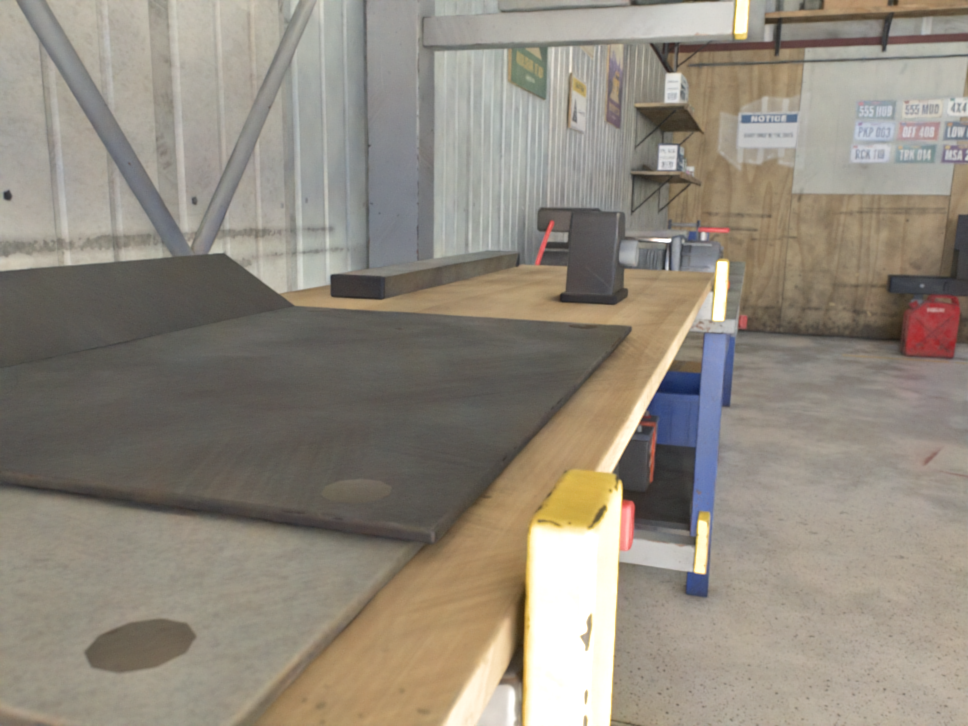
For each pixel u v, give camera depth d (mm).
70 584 238
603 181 4238
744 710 1815
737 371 5588
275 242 1349
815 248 7145
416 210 1475
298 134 1393
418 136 1450
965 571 2543
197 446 352
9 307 561
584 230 1001
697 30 1295
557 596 227
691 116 5289
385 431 380
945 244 6842
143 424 384
